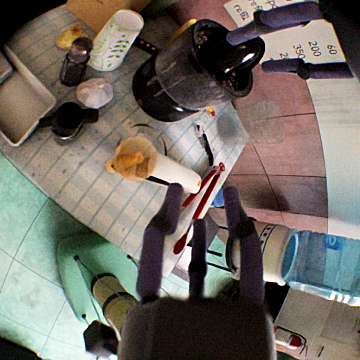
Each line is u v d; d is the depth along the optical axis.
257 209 0.967
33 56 0.140
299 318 1.518
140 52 0.277
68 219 0.850
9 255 0.609
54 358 0.740
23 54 0.124
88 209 0.275
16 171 0.608
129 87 0.284
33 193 0.695
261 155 0.636
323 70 0.087
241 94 0.240
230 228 0.123
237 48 0.173
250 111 0.500
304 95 0.355
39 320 0.712
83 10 0.143
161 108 0.289
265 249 0.716
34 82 0.155
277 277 0.682
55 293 0.803
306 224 0.818
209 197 0.473
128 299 0.690
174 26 0.309
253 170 0.731
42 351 0.688
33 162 0.199
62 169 0.235
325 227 0.743
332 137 0.400
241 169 0.768
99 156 0.275
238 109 0.517
